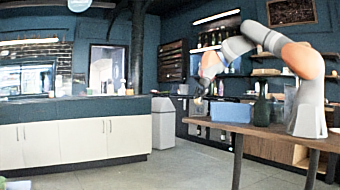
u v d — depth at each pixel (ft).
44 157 7.490
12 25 11.559
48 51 13.753
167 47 18.198
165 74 18.753
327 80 8.072
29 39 12.684
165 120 12.301
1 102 6.157
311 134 2.941
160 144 12.261
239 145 5.174
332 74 7.379
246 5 11.202
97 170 8.772
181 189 7.270
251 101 9.927
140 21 11.446
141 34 11.630
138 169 9.146
